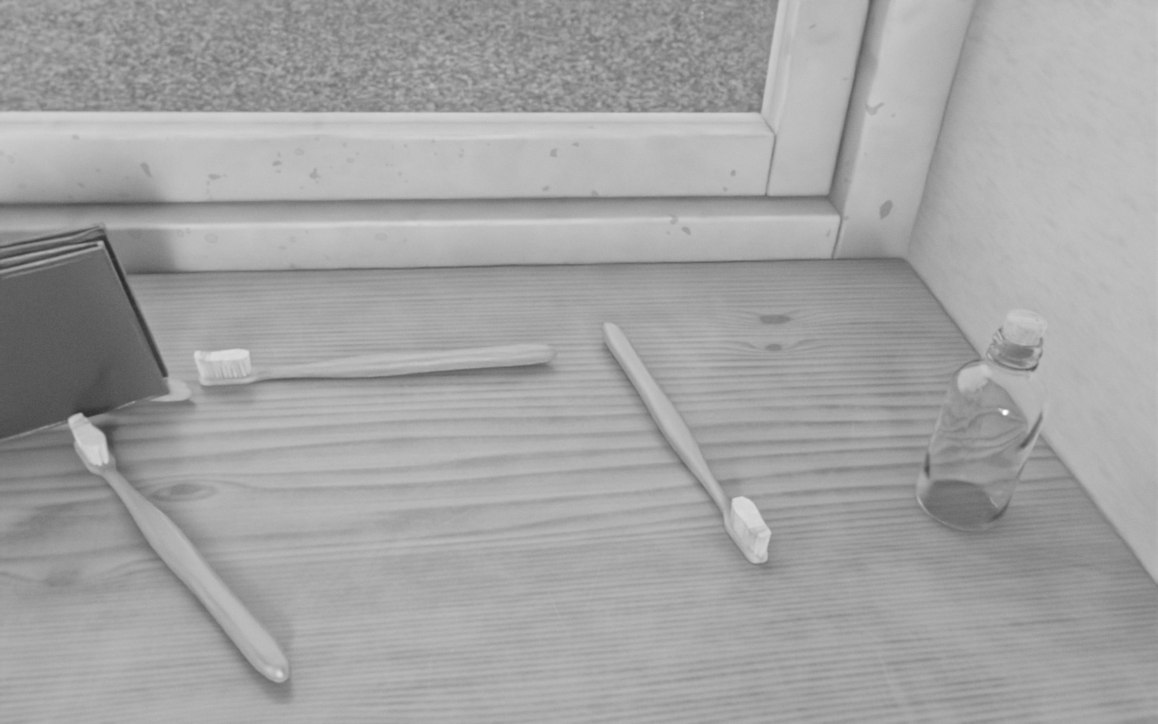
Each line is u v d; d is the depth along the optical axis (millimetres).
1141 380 428
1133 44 425
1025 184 509
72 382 439
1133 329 432
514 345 515
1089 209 459
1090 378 462
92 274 408
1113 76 439
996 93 533
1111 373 447
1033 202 502
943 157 592
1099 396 456
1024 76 506
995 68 533
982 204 551
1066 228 476
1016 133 515
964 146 568
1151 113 416
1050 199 488
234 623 361
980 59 547
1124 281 436
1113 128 440
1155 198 415
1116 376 444
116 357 440
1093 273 457
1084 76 459
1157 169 414
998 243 536
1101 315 453
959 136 573
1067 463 482
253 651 352
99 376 443
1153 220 417
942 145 593
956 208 579
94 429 437
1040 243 498
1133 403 433
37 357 422
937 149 599
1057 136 481
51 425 450
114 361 441
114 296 419
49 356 425
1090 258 459
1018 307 519
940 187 597
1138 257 427
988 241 546
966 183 567
